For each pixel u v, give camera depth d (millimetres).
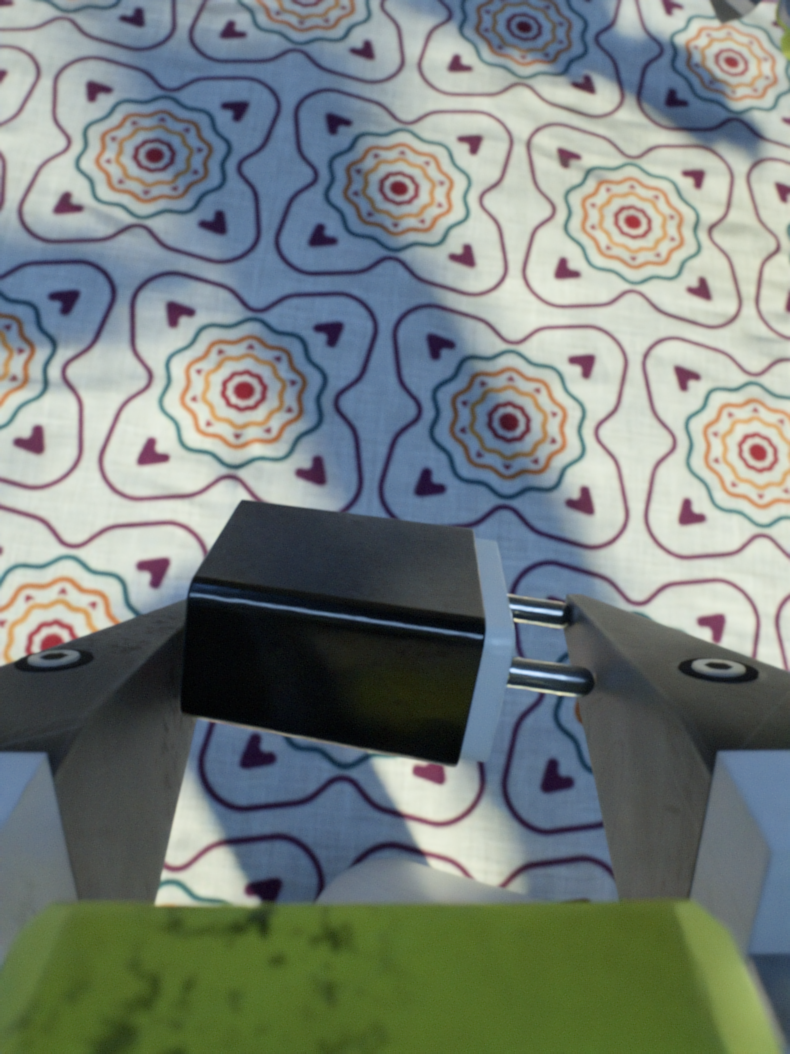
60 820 70
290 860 302
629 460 365
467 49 424
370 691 101
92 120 385
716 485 366
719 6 315
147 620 113
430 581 107
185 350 356
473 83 417
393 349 368
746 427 377
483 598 107
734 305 396
